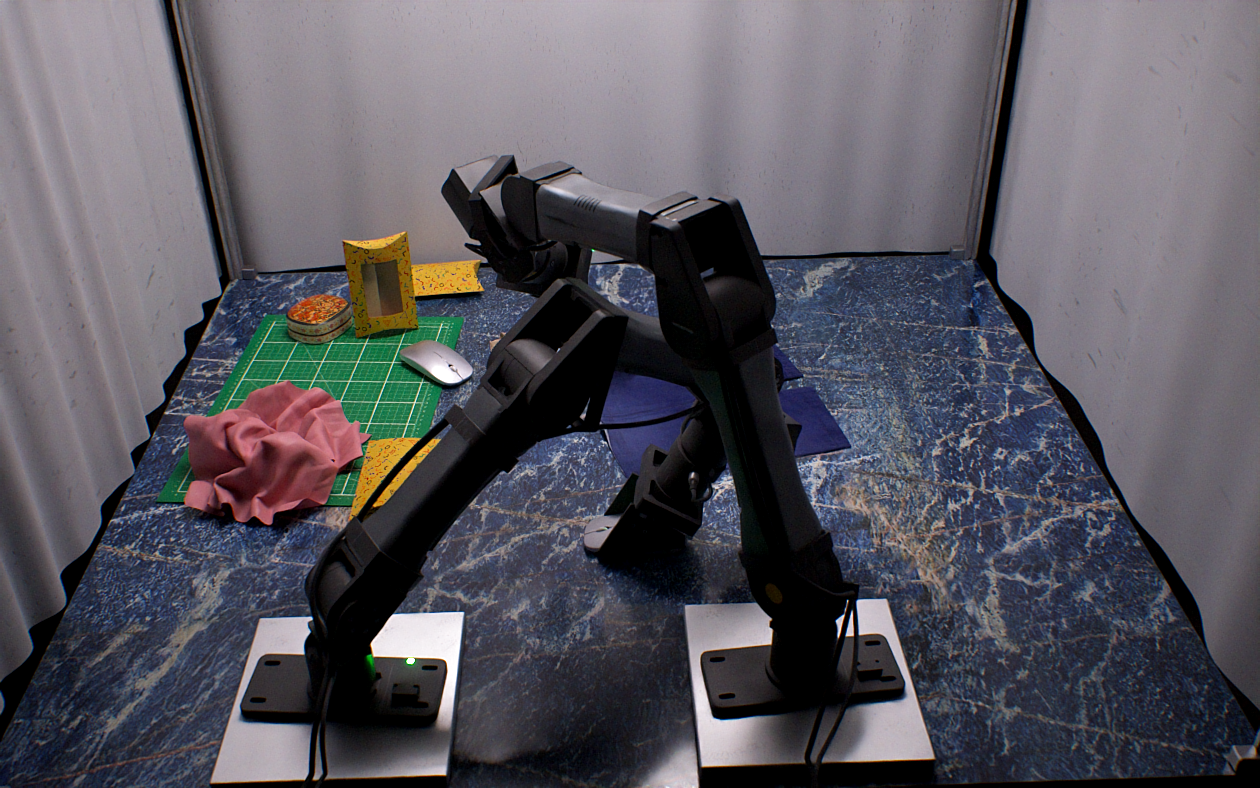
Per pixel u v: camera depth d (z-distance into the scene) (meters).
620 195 1.131
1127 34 1.416
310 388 1.678
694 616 1.272
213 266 1.882
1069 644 1.255
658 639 1.271
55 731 1.182
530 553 1.387
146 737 1.174
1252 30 1.141
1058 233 1.633
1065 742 1.150
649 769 1.132
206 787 1.124
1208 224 1.230
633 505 1.330
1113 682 1.211
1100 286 1.539
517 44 1.797
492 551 1.391
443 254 1.971
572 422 1.132
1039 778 1.116
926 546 1.386
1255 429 1.174
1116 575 1.340
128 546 1.410
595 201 1.126
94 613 1.318
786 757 1.118
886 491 1.470
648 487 1.321
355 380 1.693
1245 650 1.182
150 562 1.386
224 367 1.731
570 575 1.355
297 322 1.763
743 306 1.060
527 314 1.150
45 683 1.234
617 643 1.267
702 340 1.047
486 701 1.204
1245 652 1.183
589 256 1.356
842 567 1.359
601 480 1.498
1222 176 1.200
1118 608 1.297
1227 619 1.204
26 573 1.275
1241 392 1.196
